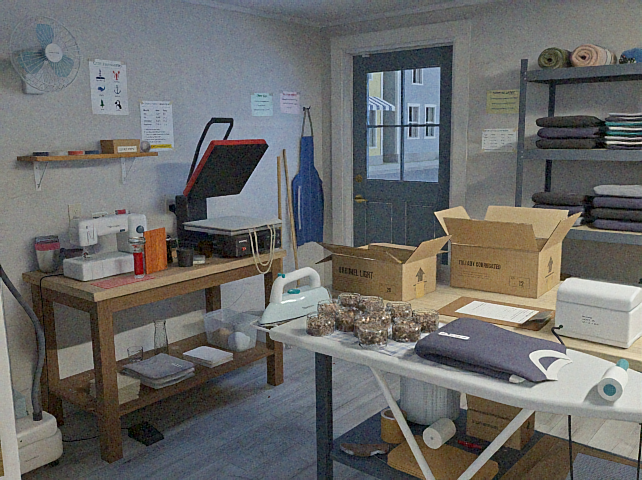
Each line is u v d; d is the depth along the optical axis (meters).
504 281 2.108
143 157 3.474
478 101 3.841
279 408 3.312
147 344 3.622
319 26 4.490
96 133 3.239
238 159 3.351
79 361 3.294
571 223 2.150
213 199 3.901
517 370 1.367
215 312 3.879
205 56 3.740
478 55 3.799
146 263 2.922
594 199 3.109
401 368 1.494
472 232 2.107
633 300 1.555
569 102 3.500
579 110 3.472
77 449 2.909
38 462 2.642
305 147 4.493
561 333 1.675
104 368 2.706
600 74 2.964
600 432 3.005
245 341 3.574
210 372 3.246
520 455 2.226
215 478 2.649
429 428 2.208
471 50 3.823
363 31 4.299
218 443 2.947
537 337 1.675
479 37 3.778
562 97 3.520
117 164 3.352
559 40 3.487
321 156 4.684
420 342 1.511
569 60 3.159
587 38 3.393
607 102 3.375
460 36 3.836
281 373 3.625
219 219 3.545
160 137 3.546
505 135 3.761
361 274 2.113
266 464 2.755
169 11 3.511
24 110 2.940
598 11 3.339
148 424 3.044
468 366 1.442
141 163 3.468
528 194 3.725
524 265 2.059
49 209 3.083
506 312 1.895
